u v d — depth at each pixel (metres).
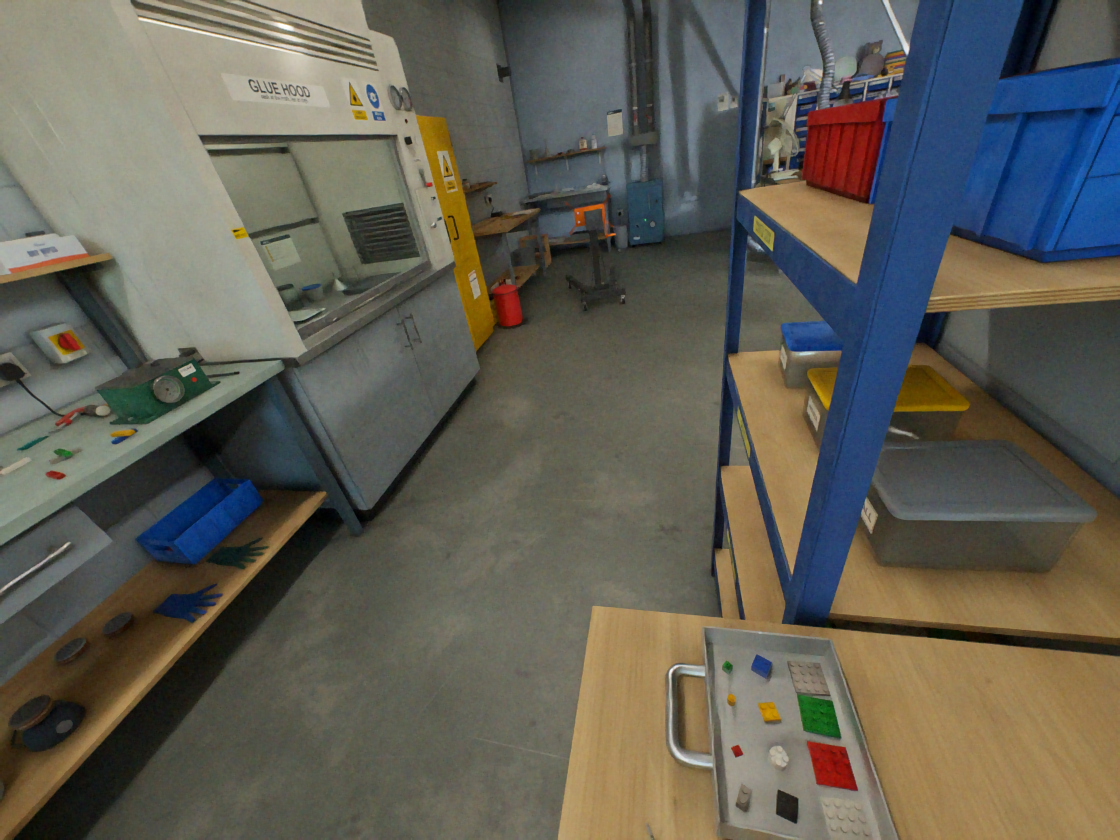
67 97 1.225
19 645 1.406
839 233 0.486
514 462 2.331
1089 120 0.277
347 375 1.884
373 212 2.551
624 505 1.926
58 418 1.429
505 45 5.831
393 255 2.648
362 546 1.967
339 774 1.209
